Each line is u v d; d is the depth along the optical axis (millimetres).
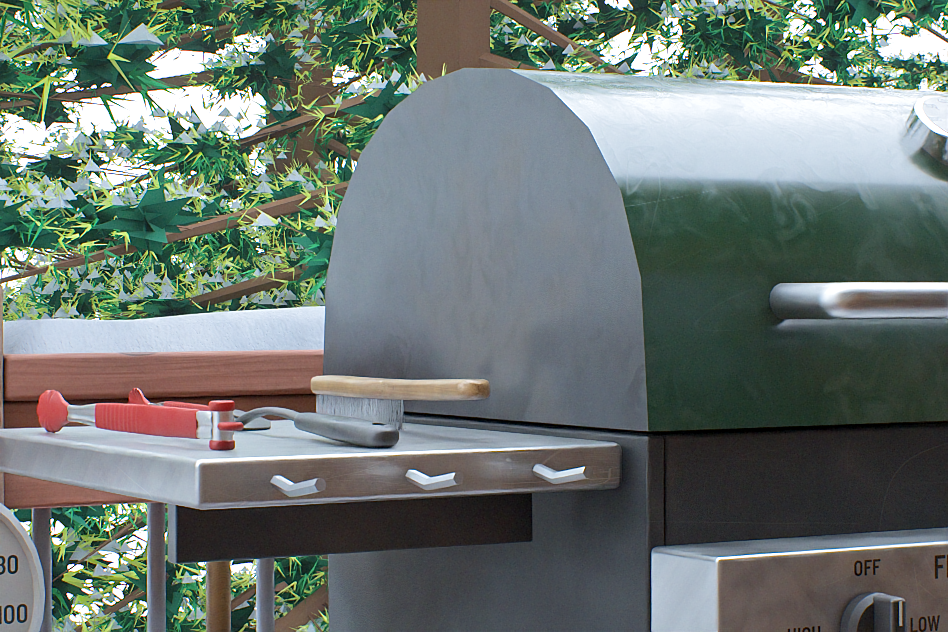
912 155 1682
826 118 1688
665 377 1511
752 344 1547
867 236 1613
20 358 1921
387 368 1810
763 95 1702
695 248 1538
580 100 1597
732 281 1543
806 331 1570
